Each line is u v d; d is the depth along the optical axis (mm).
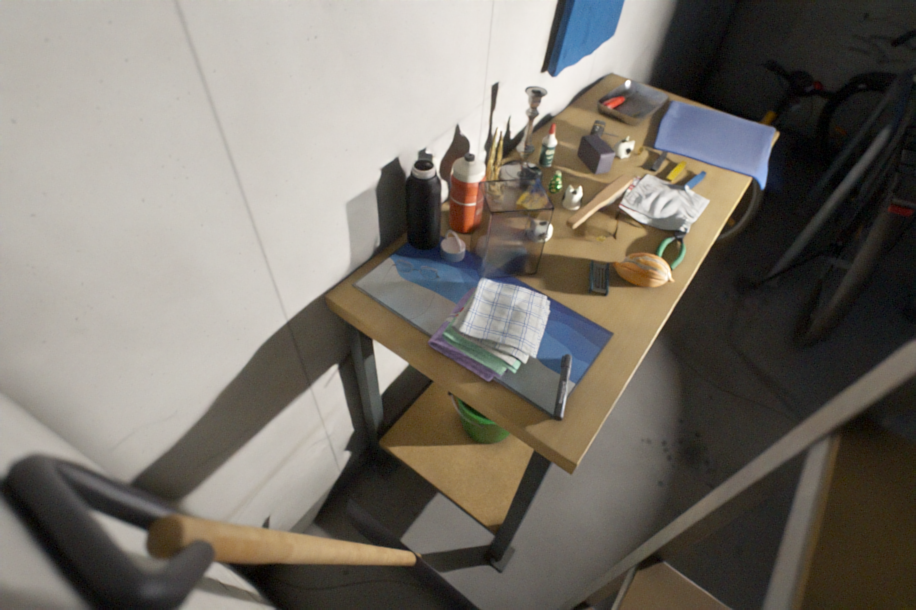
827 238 2594
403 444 1484
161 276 656
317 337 1037
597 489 1656
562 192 1238
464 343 891
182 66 545
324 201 844
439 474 1432
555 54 1221
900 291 2371
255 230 750
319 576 1438
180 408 810
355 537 1512
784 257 2232
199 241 678
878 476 329
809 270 2425
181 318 719
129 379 698
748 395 1935
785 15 2785
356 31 717
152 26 501
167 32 515
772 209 2726
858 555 295
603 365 908
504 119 1233
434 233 1032
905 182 1476
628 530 1578
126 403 715
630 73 1890
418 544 1511
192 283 704
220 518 1082
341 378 1216
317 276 932
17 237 498
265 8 589
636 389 1919
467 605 1111
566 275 1051
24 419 531
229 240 719
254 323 854
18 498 267
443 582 1131
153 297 663
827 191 2873
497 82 1115
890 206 1523
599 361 914
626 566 713
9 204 478
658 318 990
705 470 1725
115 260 593
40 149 476
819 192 2605
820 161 2894
